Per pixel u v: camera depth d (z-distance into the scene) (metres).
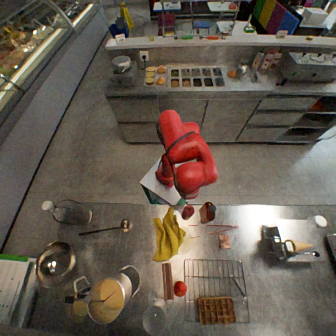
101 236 0.772
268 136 1.844
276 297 0.619
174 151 0.408
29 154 1.853
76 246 0.754
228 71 1.415
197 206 0.823
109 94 1.350
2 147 1.528
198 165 0.380
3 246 1.576
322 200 1.673
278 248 0.625
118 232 0.778
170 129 0.431
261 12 2.726
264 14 2.638
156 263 0.705
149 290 0.656
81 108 2.618
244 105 1.438
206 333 0.577
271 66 1.363
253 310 0.603
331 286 0.621
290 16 2.031
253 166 1.923
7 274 0.625
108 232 0.780
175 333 0.582
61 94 2.393
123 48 1.339
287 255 0.620
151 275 0.683
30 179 1.871
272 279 0.650
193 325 0.592
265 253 0.700
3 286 0.603
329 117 1.659
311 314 0.582
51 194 1.869
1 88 1.728
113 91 1.343
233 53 1.357
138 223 0.795
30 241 1.612
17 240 1.621
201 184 0.380
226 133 1.829
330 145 2.023
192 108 1.531
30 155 1.868
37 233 1.650
